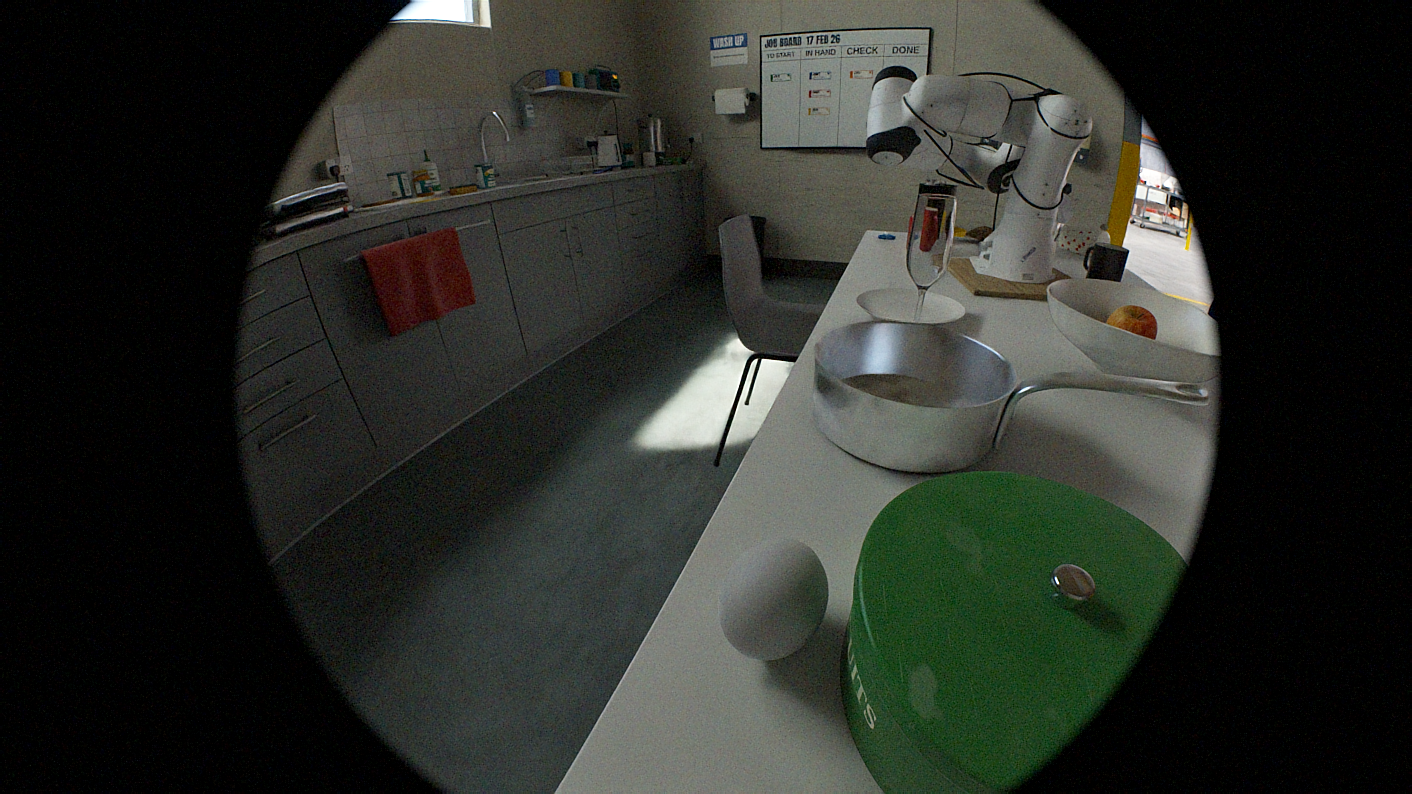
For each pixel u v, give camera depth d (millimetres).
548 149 2612
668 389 2032
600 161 2470
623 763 204
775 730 219
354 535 1249
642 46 3209
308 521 1245
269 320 1023
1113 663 150
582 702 856
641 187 2718
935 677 161
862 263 1097
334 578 1096
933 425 365
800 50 2848
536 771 728
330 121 1421
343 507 1357
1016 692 150
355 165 1584
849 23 2668
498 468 1551
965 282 902
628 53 3148
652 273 3020
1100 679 146
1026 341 655
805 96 2987
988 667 161
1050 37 2239
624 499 1402
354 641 931
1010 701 148
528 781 709
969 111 774
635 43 3198
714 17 2935
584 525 1307
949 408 353
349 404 1305
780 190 3390
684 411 1859
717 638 268
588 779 196
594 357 2368
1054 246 891
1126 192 2492
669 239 3167
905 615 187
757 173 3391
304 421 1136
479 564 1174
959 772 132
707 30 2997
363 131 1573
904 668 166
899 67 853
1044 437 437
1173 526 312
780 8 2764
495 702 844
